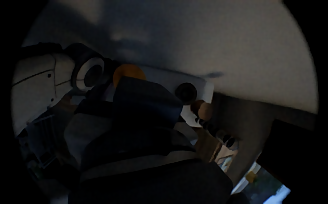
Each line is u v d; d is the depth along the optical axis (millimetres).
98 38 139
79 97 349
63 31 69
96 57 89
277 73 86
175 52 196
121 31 122
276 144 254
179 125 61
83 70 77
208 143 673
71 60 56
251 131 597
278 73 84
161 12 76
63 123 991
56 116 941
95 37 132
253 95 388
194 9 61
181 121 69
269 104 438
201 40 121
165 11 73
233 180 554
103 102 54
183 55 204
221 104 1161
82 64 74
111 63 170
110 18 82
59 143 1002
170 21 92
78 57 68
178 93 362
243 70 166
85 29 93
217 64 197
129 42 169
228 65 178
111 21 90
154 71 388
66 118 995
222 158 555
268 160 270
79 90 92
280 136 252
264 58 81
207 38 110
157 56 245
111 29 112
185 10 66
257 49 75
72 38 109
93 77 100
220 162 568
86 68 80
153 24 103
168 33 123
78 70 72
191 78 414
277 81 110
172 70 389
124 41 164
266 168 255
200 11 62
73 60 60
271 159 246
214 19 67
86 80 88
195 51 167
